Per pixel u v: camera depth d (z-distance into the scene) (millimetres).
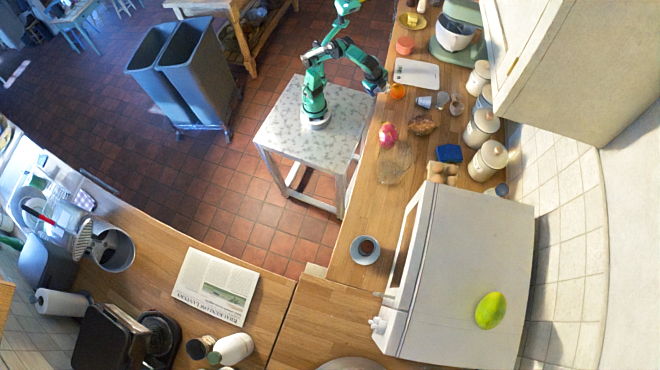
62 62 3400
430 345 498
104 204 1048
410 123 1085
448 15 1100
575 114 412
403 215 931
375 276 835
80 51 3444
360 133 1241
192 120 2138
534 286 555
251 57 2364
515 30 459
